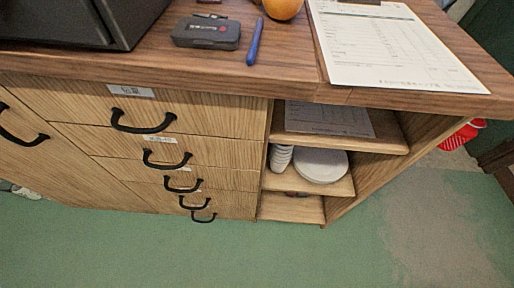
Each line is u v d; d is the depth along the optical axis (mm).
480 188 1215
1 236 918
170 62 264
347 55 295
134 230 966
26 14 224
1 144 496
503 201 1174
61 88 328
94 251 906
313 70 273
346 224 1043
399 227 1051
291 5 319
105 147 473
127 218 995
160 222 994
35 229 943
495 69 303
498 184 1239
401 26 363
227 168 517
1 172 649
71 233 942
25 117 399
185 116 363
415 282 912
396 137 479
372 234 1022
